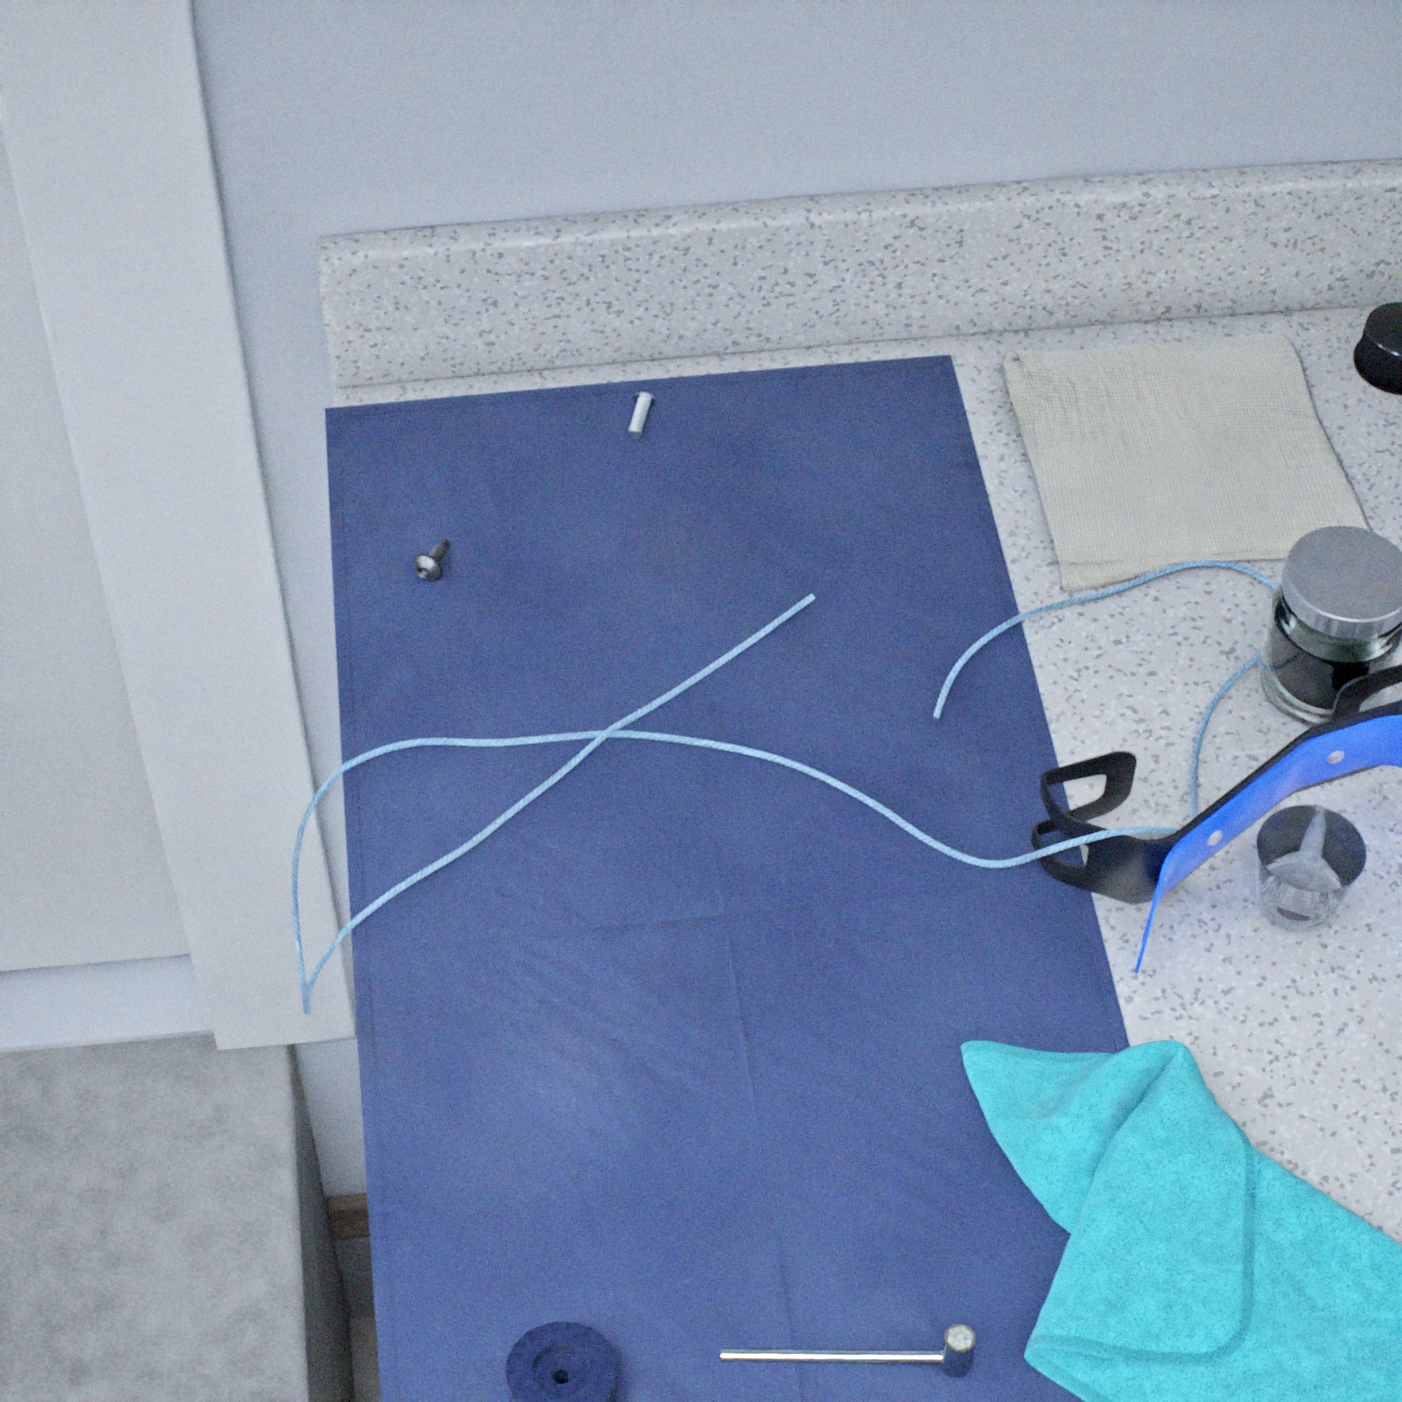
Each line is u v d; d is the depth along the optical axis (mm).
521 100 1224
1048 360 1298
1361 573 1143
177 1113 1693
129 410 1314
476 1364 990
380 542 1249
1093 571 1233
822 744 1174
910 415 1300
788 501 1264
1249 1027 1083
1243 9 1230
